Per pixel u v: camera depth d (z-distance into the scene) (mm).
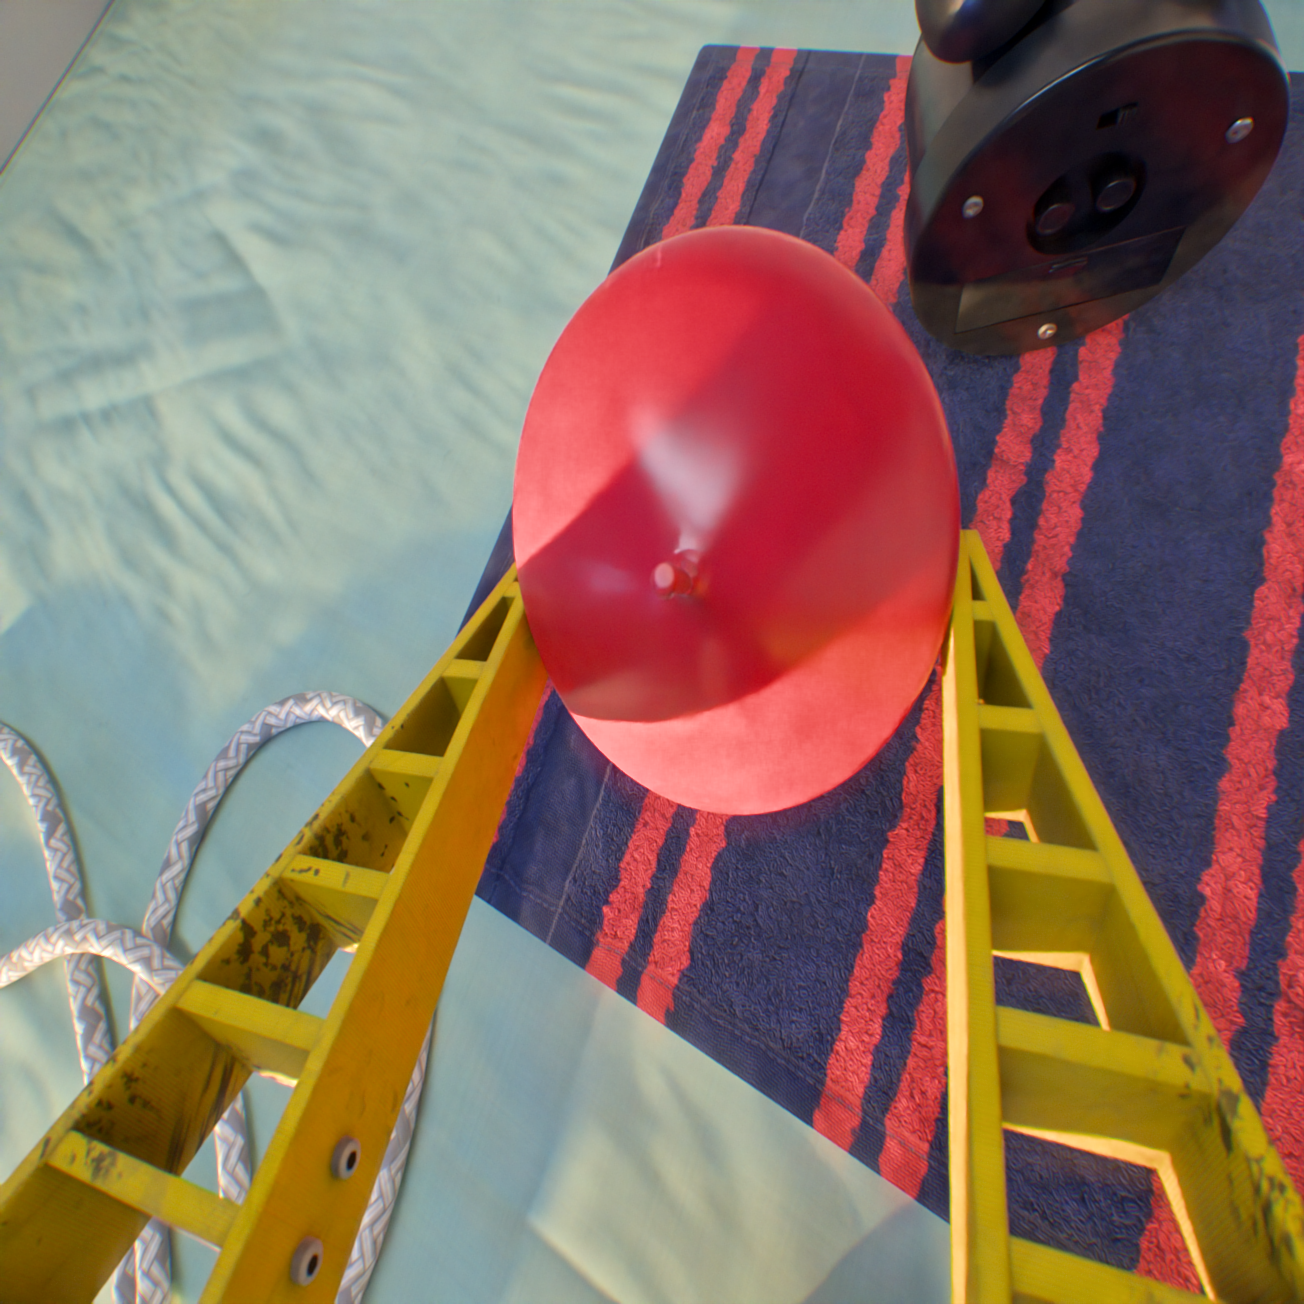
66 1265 84
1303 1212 55
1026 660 91
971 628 96
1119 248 207
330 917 100
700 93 333
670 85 347
